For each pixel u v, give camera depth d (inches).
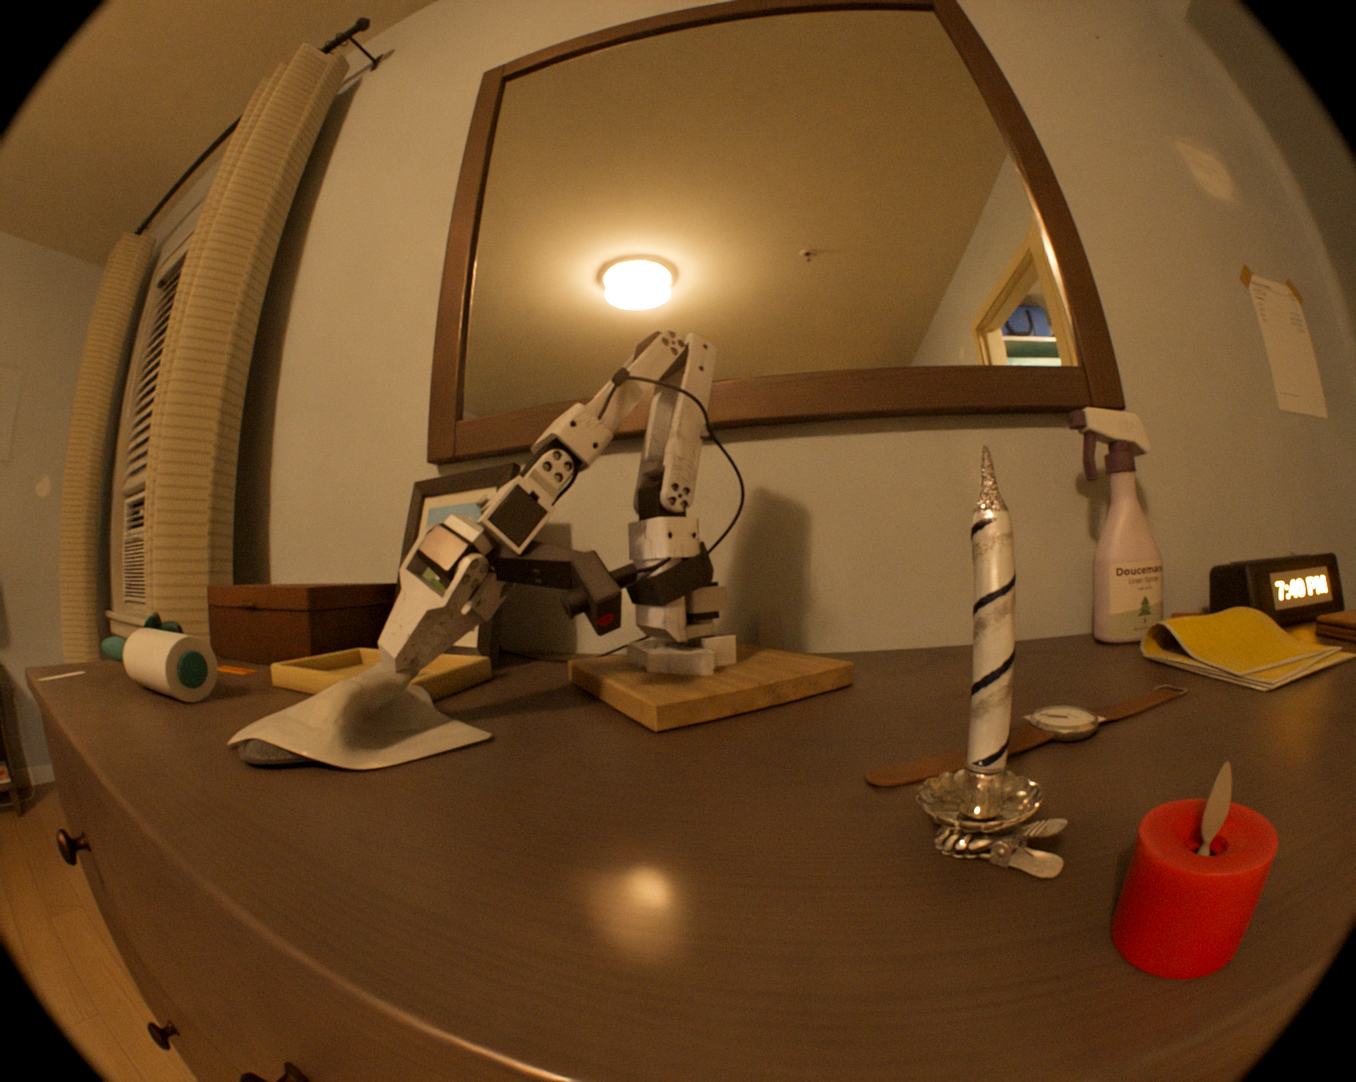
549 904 4.77
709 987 3.45
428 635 11.67
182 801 5.28
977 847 4.72
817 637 20.47
